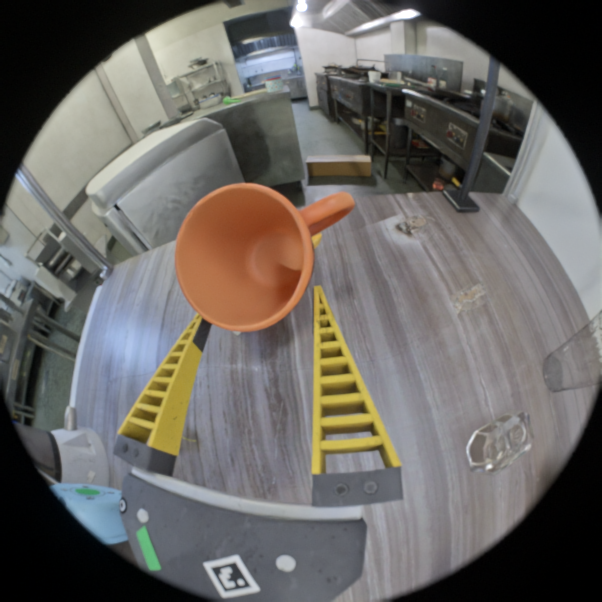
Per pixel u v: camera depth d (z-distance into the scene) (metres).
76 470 0.135
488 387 0.183
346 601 0.079
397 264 0.286
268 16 2.221
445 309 0.242
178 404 0.096
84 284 1.215
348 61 2.570
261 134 1.318
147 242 0.784
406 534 0.123
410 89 1.004
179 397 0.098
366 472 0.054
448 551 0.093
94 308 0.358
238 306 0.149
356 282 0.282
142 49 1.016
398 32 1.010
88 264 1.204
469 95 0.808
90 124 1.315
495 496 0.113
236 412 0.223
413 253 0.291
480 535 0.091
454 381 0.198
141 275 0.370
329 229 0.338
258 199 0.122
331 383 0.084
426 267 0.276
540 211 0.252
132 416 0.084
